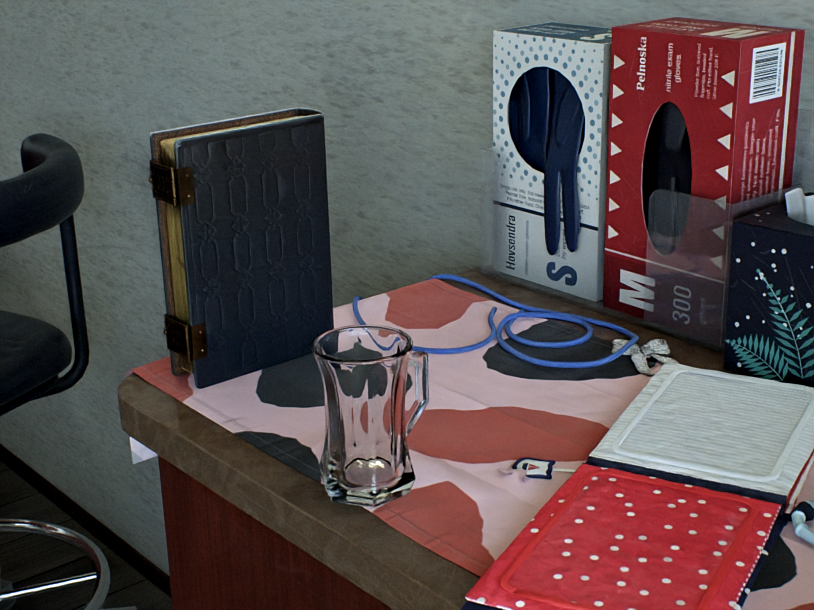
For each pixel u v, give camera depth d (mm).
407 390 1005
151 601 2292
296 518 836
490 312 1155
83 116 2118
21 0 2194
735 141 1014
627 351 1053
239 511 951
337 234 1634
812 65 1050
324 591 881
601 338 1103
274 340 1052
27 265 2464
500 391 999
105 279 2206
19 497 2676
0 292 2610
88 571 2393
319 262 1062
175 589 1075
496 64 1203
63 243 1909
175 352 1020
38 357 1782
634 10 1178
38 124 2265
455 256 1462
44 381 1777
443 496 835
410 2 1416
